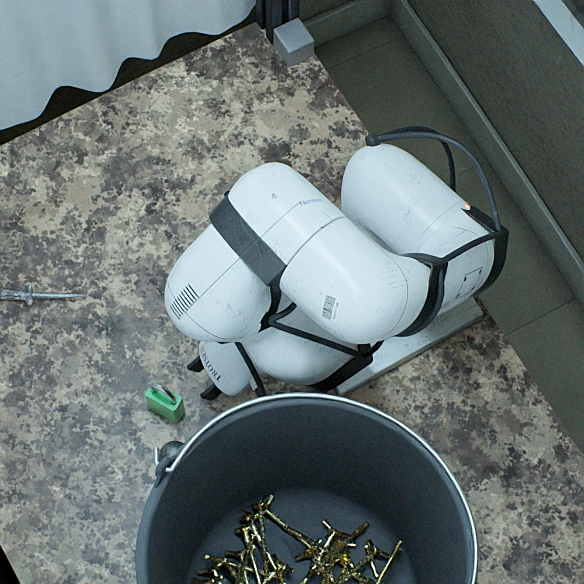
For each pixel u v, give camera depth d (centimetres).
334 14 244.6
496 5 211.4
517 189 235.8
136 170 157.7
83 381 147.8
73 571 139.7
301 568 139.4
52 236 154.4
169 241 154.3
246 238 107.8
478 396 147.5
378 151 125.2
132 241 154.2
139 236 154.5
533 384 148.1
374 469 130.1
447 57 240.9
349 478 135.8
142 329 150.2
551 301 232.9
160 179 157.3
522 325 231.1
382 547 140.3
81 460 144.4
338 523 141.2
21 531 141.3
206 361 136.2
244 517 138.2
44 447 144.8
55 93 223.6
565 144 211.6
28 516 141.9
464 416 146.7
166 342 149.6
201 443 118.1
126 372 148.2
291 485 140.4
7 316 150.6
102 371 148.2
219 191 156.7
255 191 107.9
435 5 234.7
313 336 119.1
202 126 160.0
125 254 153.6
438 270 110.2
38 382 147.7
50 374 148.0
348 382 146.1
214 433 118.4
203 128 159.9
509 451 145.2
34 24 147.7
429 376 148.4
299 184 108.8
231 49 164.2
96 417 146.2
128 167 157.8
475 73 232.4
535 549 141.0
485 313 151.3
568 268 230.3
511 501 143.0
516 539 141.5
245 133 159.7
